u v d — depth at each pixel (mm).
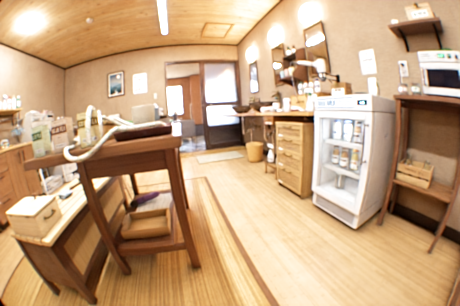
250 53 2784
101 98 2789
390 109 759
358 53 1021
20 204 276
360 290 439
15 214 206
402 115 787
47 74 1644
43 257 272
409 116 729
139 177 2231
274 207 1327
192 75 6258
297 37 1687
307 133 1279
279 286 604
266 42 2359
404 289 297
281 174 1656
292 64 1917
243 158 2916
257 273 703
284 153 1539
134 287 564
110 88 2811
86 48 1957
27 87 1125
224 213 1301
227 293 593
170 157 620
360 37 939
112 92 2846
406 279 341
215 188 1789
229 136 3906
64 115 2475
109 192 1003
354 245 737
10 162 683
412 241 539
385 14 614
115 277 594
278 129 1604
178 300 538
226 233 1053
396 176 730
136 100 3076
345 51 1143
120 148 309
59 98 2219
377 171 794
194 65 5010
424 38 403
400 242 591
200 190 1759
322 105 1020
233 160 2836
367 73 1002
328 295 484
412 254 455
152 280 636
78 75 2451
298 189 1394
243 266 761
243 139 3979
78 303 322
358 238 781
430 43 374
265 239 962
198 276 697
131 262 735
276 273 687
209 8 1912
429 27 293
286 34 1859
